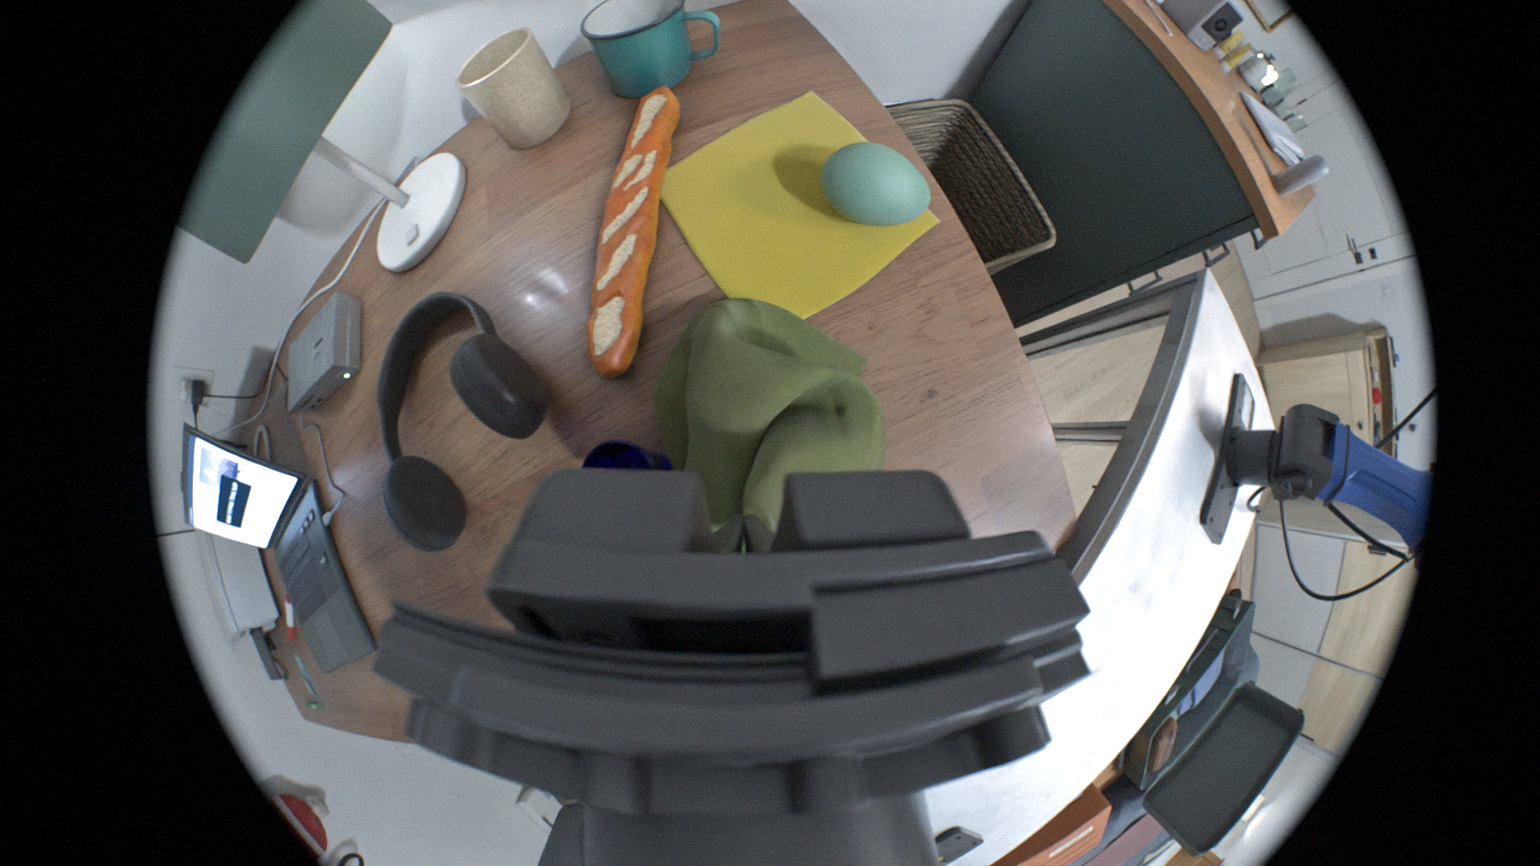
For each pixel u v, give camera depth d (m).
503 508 0.247
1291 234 0.678
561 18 0.206
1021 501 0.267
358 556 0.232
